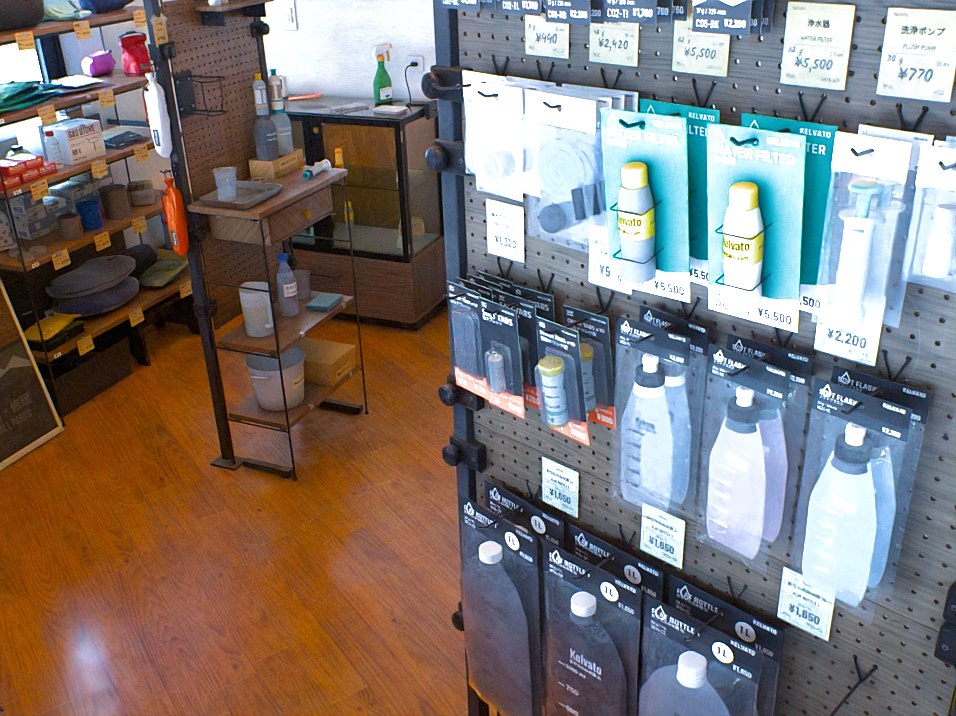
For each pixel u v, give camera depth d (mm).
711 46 1035
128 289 3837
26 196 3480
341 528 2916
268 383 3108
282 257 3124
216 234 2944
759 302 986
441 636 2484
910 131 922
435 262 4197
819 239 998
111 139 3704
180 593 2671
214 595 2659
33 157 3301
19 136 3525
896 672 1146
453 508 2989
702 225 1088
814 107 983
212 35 2853
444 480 3130
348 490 3097
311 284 4227
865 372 1043
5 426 3296
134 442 3413
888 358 1019
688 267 1052
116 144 3680
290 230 2956
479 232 1389
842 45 939
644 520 1348
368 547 2828
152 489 3141
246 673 2391
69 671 2417
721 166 961
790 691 1272
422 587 2659
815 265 1016
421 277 4094
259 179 2922
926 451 1025
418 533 2880
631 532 1380
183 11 2728
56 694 2349
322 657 2431
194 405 3643
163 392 3746
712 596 1272
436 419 3486
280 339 3043
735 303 983
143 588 2696
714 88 1054
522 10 1105
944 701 1114
